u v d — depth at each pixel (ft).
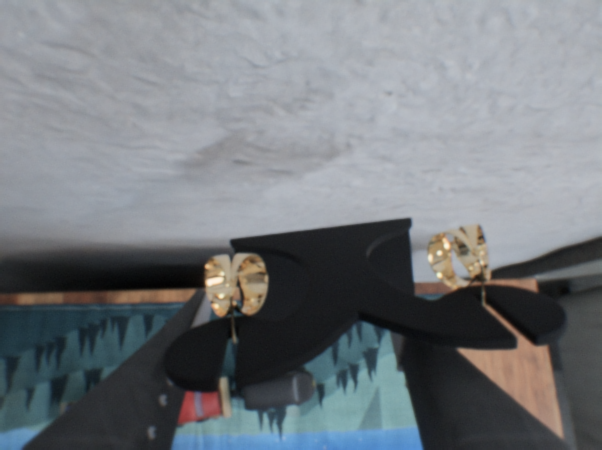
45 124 0.677
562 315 0.353
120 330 1.287
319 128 0.738
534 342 0.331
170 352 0.360
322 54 0.545
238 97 0.626
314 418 1.243
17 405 1.218
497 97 0.660
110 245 1.585
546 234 1.629
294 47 0.529
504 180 1.037
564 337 2.476
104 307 1.303
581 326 2.316
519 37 0.528
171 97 0.616
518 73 0.600
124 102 0.624
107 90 0.593
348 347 1.302
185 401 1.092
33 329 1.276
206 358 0.346
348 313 0.396
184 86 0.592
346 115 0.701
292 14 0.478
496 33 0.520
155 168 0.878
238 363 0.334
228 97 0.624
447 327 0.354
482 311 0.373
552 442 0.288
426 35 0.519
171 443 0.359
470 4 0.477
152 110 0.648
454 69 0.587
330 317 0.392
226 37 0.506
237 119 0.688
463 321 0.360
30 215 1.114
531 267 2.187
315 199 1.088
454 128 0.759
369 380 1.278
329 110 0.683
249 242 0.648
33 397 1.226
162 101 0.625
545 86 0.634
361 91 0.634
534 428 0.298
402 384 1.279
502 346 0.330
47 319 1.286
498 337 0.332
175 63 0.545
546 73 0.602
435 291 1.363
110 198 1.022
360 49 0.539
